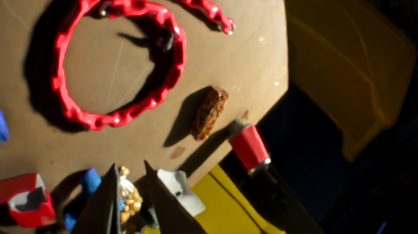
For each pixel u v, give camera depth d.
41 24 0.155
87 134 0.304
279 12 0.444
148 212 0.582
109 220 0.088
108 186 0.098
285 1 1.199
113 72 0.279
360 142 1.117
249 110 0.644
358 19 0.956
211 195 1.365
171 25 0.272
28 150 0.220
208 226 1.255
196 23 0.326
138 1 0.224
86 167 0.341
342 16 1.022
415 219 1.782
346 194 4.412
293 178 5.113
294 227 2.157
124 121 0.321
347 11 1.001
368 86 0.903
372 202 4.053
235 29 0.392
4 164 0.180
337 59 1.046
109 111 0.314
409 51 0.735
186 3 0.274
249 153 0.567
